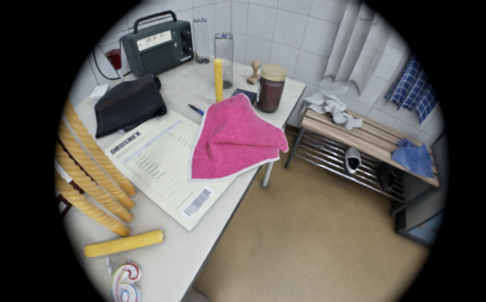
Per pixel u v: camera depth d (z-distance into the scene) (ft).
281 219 3.623
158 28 1.667
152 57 1.757
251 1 3.183
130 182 1.019
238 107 1.284
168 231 0.963
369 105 3.670
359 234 3.562
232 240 3.283
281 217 3.649
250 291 2.802
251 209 3.691
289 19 3.173
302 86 2.095
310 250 3.298
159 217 1.004
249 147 1.385
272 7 3.129
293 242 3.365
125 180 0.956
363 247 3.397
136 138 1.320
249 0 3.181
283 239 3.383
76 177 0.579
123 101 1.473
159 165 1.193
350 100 3.800
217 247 3.181
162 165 1.196
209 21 3.073
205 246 0.939
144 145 1.286
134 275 0.792
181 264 0.871
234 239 3.297
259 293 2.795
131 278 0.770
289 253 3.235
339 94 3.824
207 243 0.950
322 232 3.533
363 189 4.276
